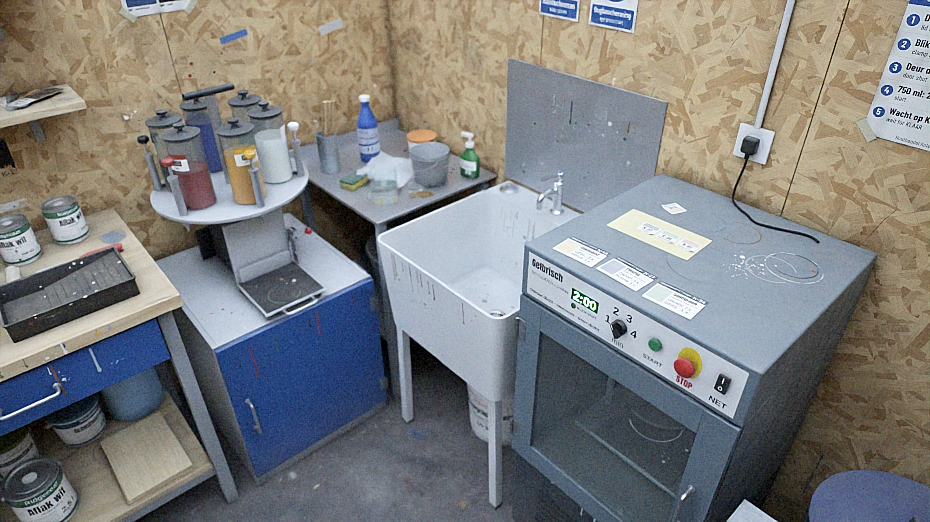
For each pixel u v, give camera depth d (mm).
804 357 1199
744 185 1496
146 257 1706
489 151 2206
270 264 1978
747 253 1300
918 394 1356
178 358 1668
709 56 1439
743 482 1352
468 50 2086
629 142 1710
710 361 1067
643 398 1232
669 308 1141
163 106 1944
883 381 1408
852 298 1298
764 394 1079
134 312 1495
